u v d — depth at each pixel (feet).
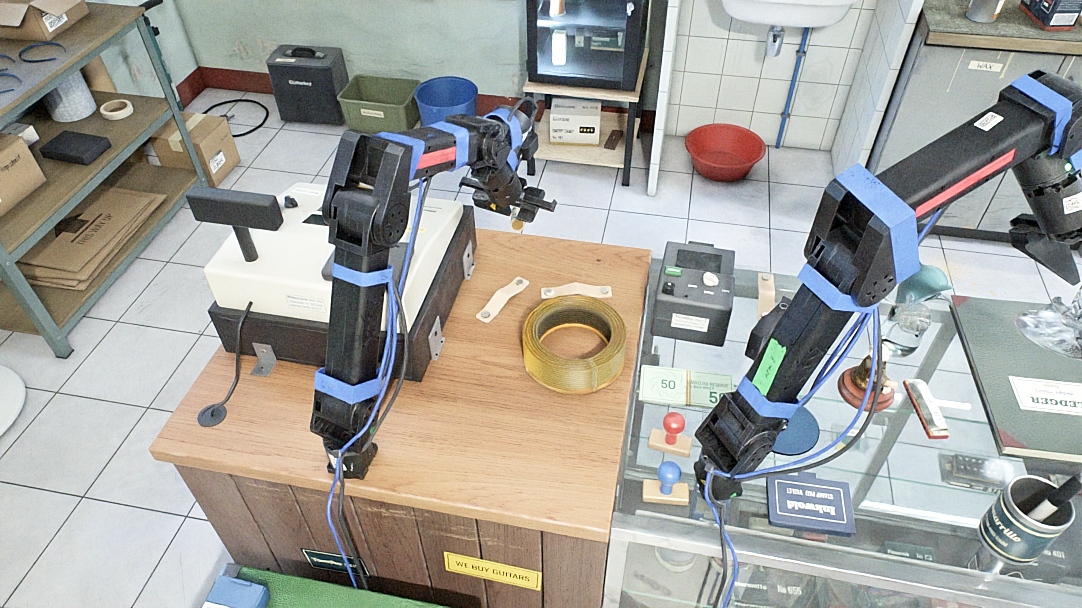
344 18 10.601
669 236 9.181
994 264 8.759
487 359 3.872
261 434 3.550
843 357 2.784
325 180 10.086
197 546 6.324
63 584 6.104
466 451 3.470
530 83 9.268
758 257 8.887
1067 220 2.734
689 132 10.709
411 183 10.021
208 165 9.748
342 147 2.852
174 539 6.372
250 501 3.749
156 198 9.140
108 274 8.276
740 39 9.650
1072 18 7.126
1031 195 2.768
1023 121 2.465
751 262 8.825
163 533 6.413
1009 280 8.563
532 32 8.739
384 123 10.682
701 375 3.757
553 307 3.883
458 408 3.648
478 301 4.179
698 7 9.473
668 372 3.772
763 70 9.866
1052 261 2.992
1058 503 2.920
